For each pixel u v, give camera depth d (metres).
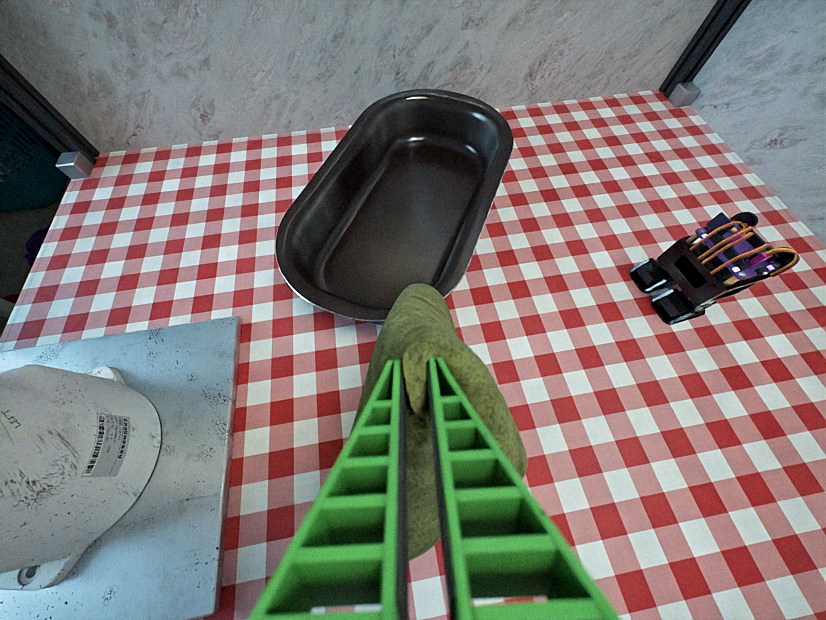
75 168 0.484
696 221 0.453
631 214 0.460
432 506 0.158
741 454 0.316
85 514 0.259
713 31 0.498
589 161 0.512
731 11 0.477
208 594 0.261
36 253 1.299
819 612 0.263
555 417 0.333
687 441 0.322
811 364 0.358
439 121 0.502
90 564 0.270
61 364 0.351
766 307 0.390
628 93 0.596
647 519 0.292
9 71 0.409
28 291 0.407
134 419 0.300
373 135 0.463
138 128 0.505
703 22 0.509
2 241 1.415
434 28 0.455
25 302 0.400
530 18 0.465
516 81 0.541
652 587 0.270
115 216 0.465
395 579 0.051
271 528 0.291
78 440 0.248
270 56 0.451
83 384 0.288
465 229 0.365
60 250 0.437
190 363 0.350
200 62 0.443
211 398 0.333
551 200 0.474
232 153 0.526
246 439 0.325
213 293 0.404
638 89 0.594
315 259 0.415
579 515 0.294
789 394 0.343
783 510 0.295
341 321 0.385
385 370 0.098
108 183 0.496
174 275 0.417
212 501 0.290
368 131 0.452
